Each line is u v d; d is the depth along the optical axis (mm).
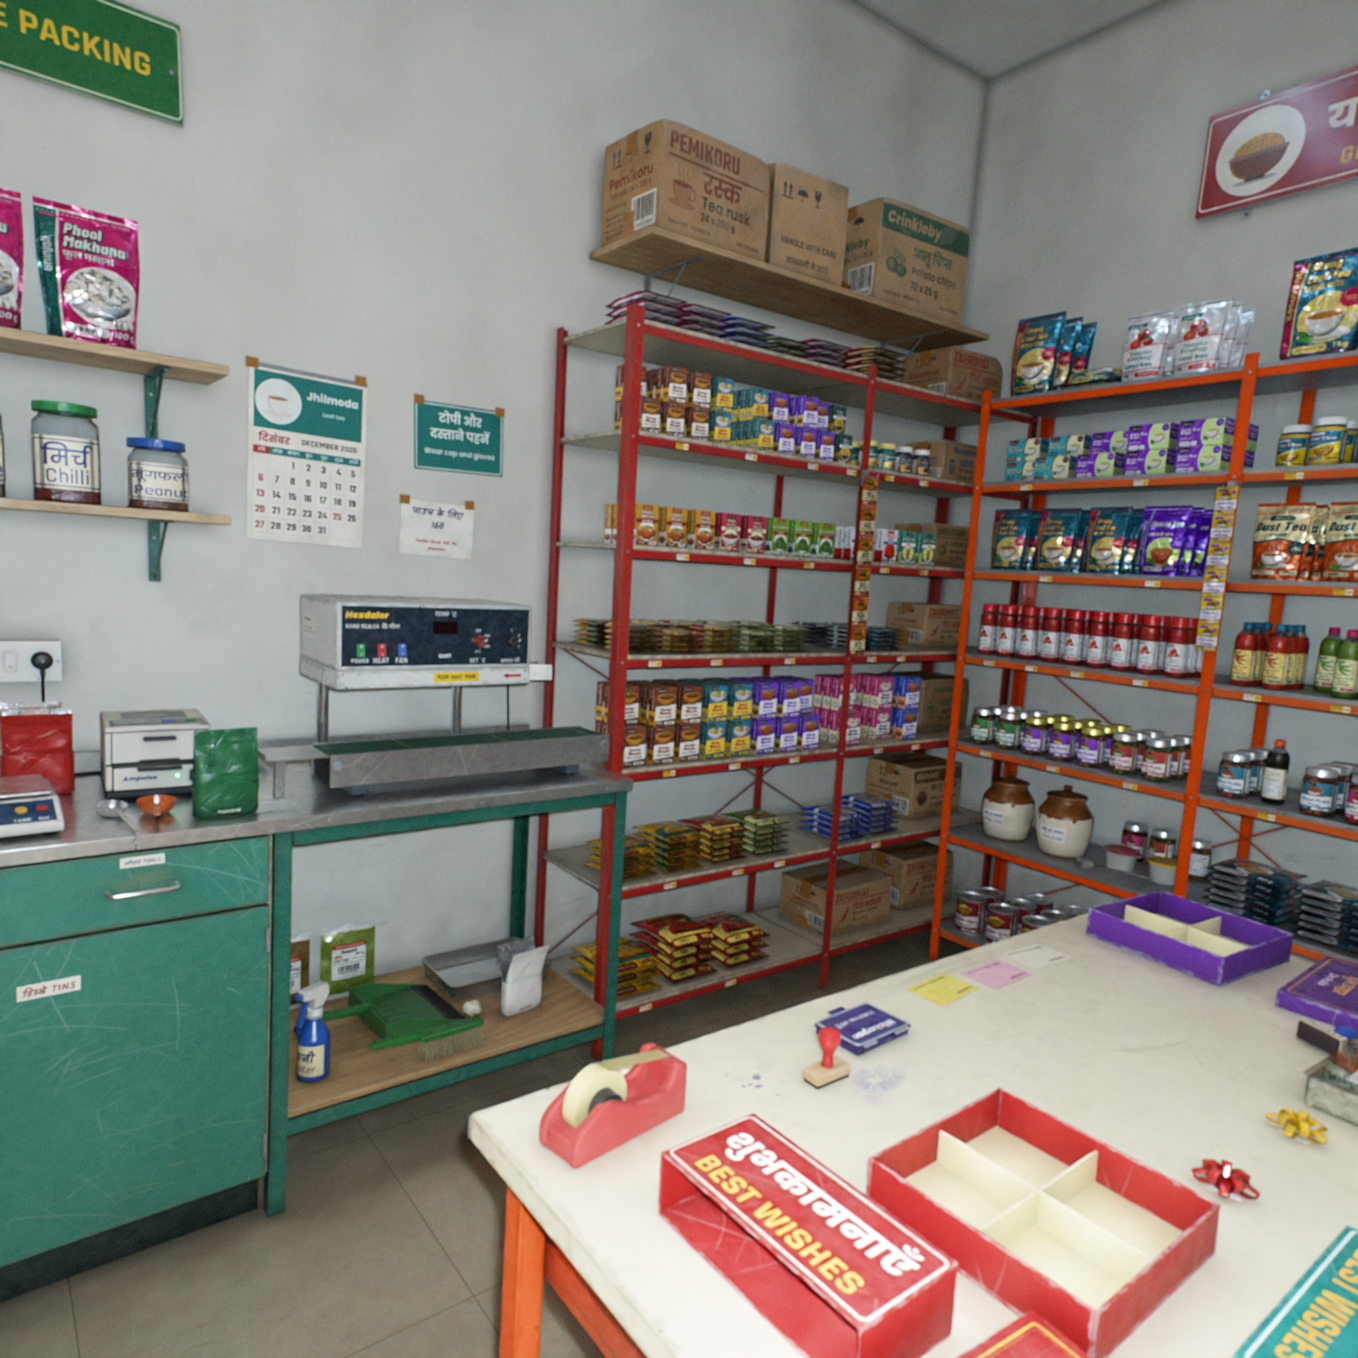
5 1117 1691
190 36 2128
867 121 3360
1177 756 2921
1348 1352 670
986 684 3772
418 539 2577
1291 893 2719
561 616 2880
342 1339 1722
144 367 2051
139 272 2012
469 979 2657
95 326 1947
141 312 2134
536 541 2795
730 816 3112
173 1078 1846
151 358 1985
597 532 2917
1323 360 2493
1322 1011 1308
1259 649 2707
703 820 2986
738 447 2704
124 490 2158
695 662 2714
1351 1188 949
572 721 2956
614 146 2686
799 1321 729
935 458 3473
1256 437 2819
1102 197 3353
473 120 2522
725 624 3037
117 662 2194
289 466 2357
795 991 3204
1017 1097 978
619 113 2775
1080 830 3167
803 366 2810
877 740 3321
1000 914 3327
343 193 2352
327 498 2421
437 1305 1805
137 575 2195
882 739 3348
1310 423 2861
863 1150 948
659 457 2994
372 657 2040
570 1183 873
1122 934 1521
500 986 2596
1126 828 3233
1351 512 2501
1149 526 2891
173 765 2005
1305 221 2871
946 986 1337
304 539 2400
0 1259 1720
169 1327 1736
